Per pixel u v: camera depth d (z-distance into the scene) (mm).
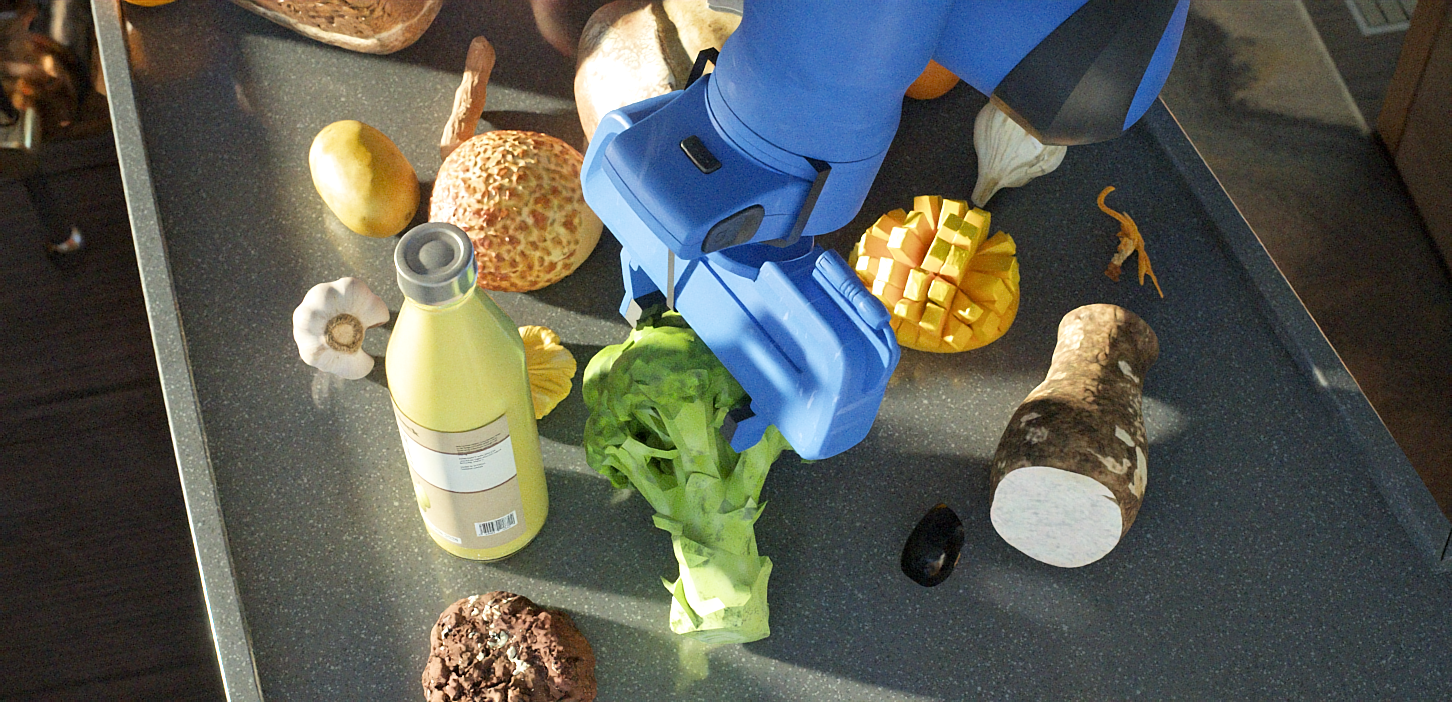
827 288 937
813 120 873
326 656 1084
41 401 2302
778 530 1128
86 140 2537
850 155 888
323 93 1324
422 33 1315
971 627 1091
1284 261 2391
